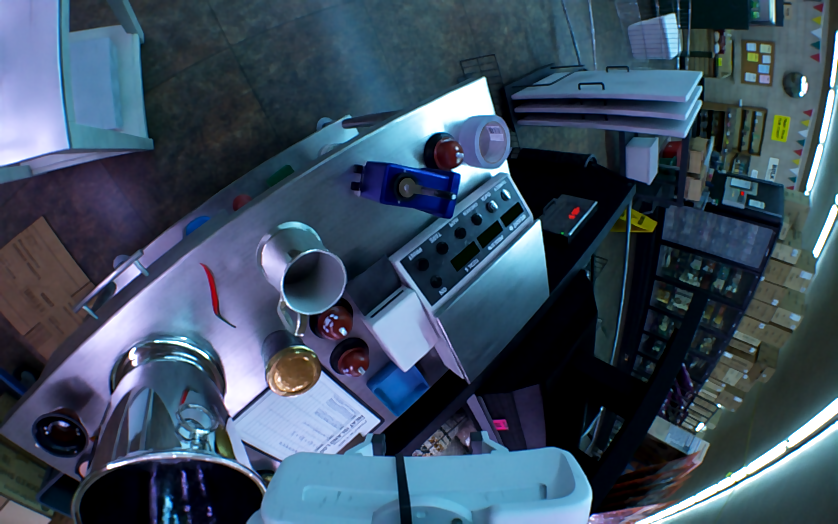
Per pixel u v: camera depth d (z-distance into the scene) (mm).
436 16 1362
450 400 816
